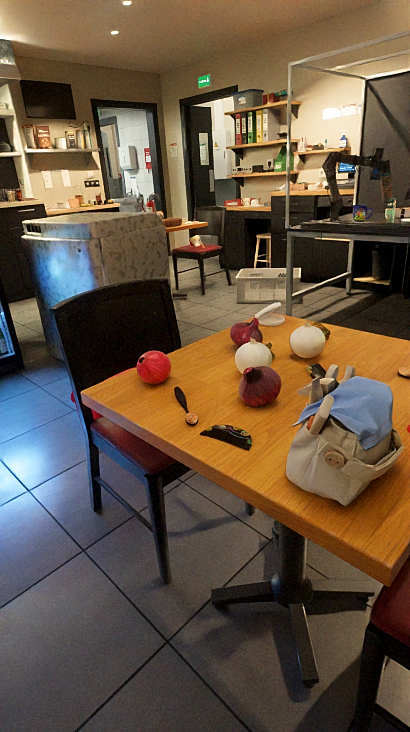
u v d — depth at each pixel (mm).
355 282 4249
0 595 1324
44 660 1134
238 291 4033
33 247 2648
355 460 529
